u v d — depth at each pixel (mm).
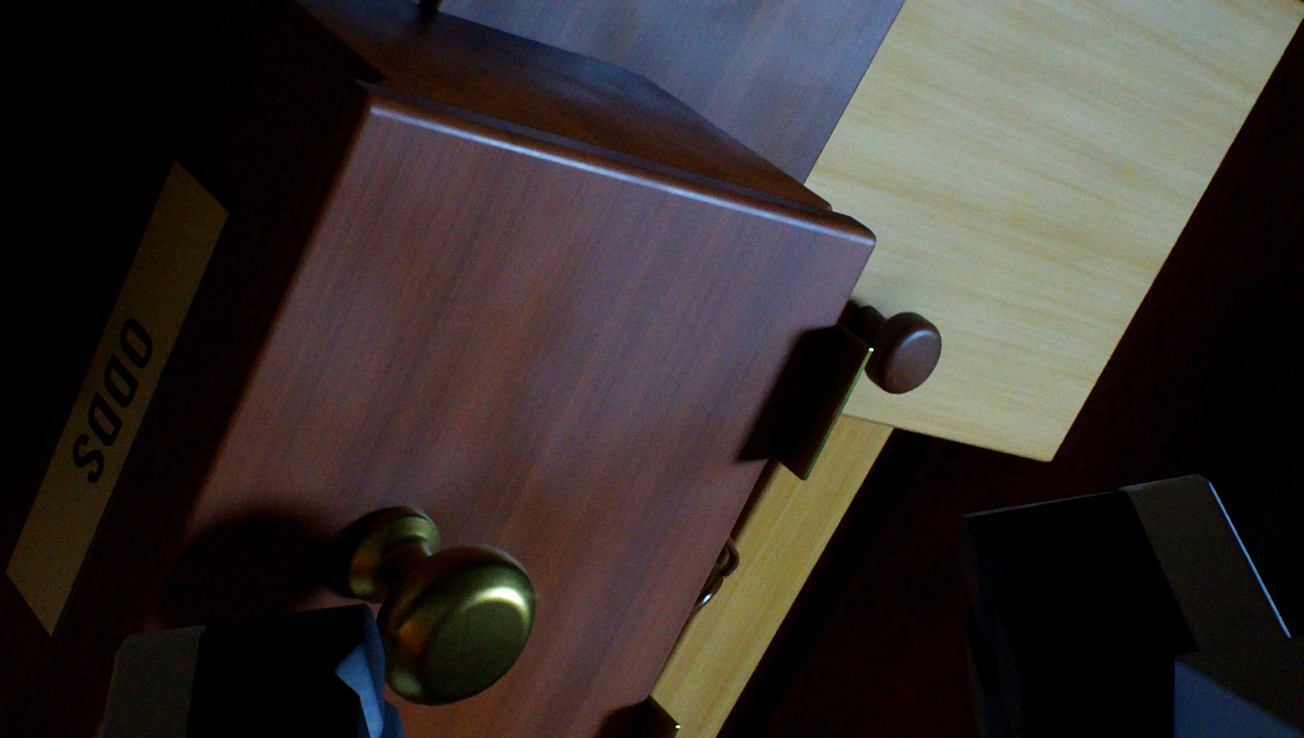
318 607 279
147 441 281
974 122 711
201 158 282
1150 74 754
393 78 260
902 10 666
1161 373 1859
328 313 257
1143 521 125
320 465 268
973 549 127
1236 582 120
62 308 301
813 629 1739
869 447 939
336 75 263
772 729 1773
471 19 323
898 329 702
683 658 933
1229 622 117
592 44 339
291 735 119
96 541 286
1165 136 777
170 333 279
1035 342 791
